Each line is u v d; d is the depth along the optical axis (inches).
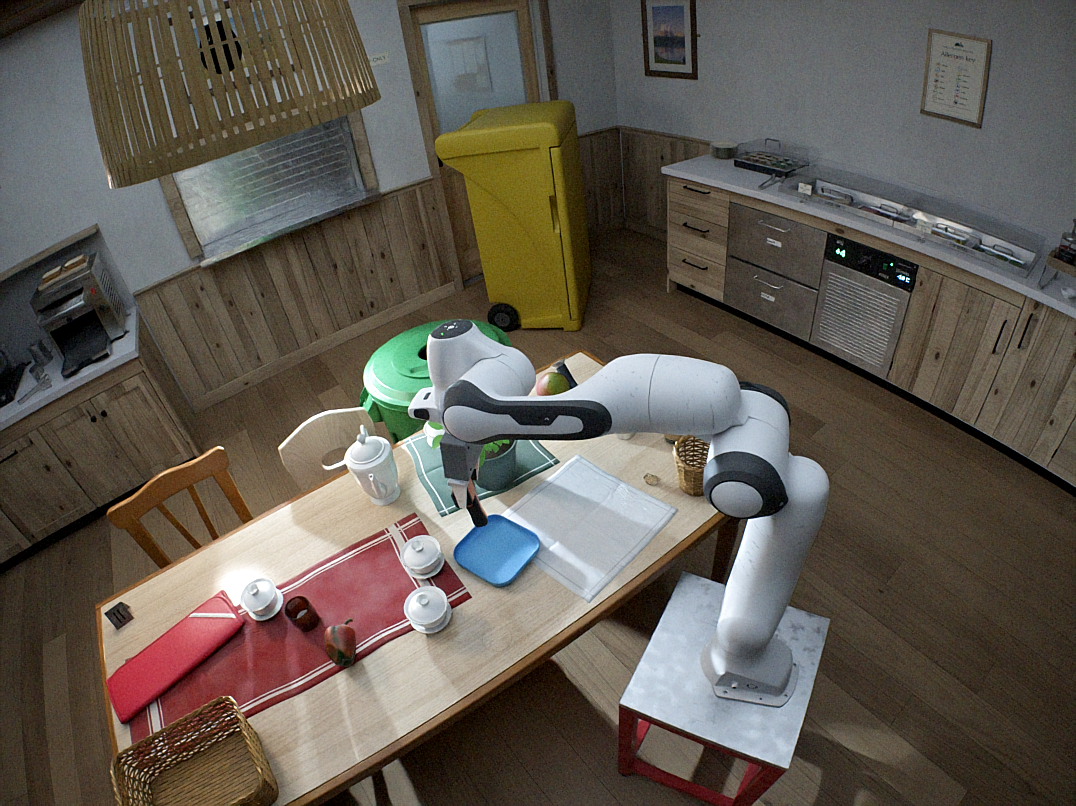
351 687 42.56
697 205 124.81
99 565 92.44
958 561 73.35
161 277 110.98
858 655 65.75
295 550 54.98
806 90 110.94
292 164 122.90
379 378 79.08
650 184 168.44
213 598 49.07
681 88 139.99
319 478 67.71
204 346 124.32
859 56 96.05
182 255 111.85
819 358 118.24
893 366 100.18
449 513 57.04
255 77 20.76
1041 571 67.91
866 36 92.18
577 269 131.57
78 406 89.46
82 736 63.82
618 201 182.24
